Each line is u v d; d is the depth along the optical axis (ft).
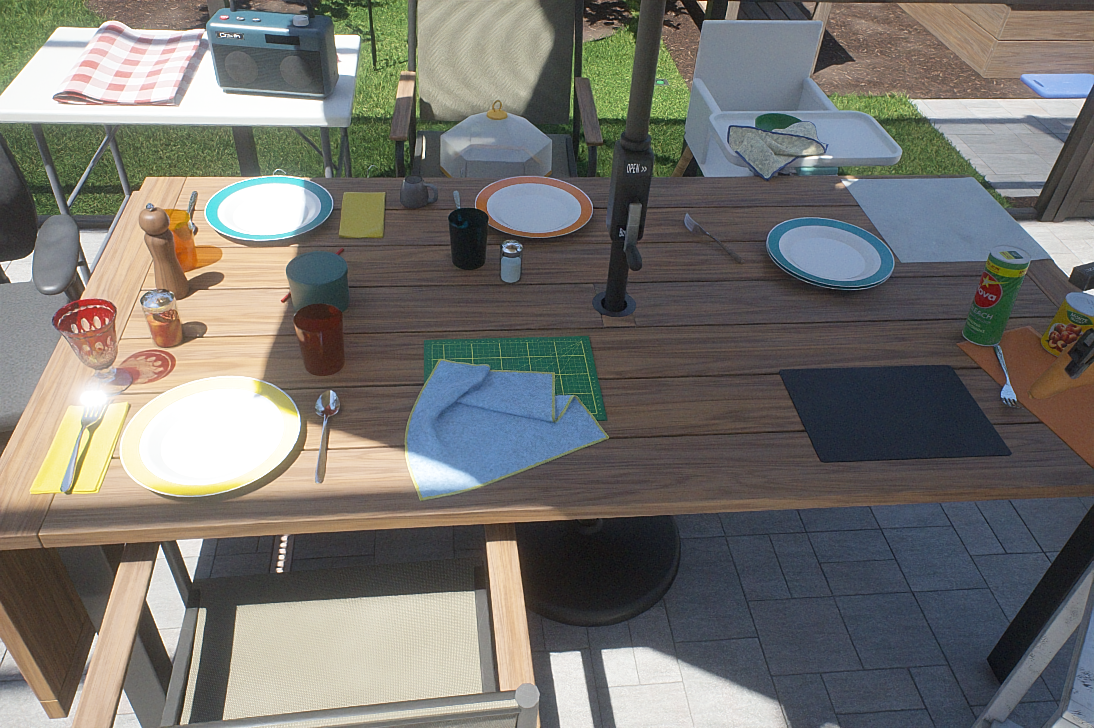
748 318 5.556
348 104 7.650
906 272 6.053
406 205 6.324
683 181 6.867
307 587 5.062
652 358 5.200
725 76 8.469
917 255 6.221
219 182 6.454
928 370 5.249
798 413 4.898
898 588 7.008
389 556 6.960
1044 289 5.983
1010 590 7.059
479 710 2.854
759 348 5.329
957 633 6.726
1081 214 11.597
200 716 4.502
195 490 4.169
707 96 8.117
